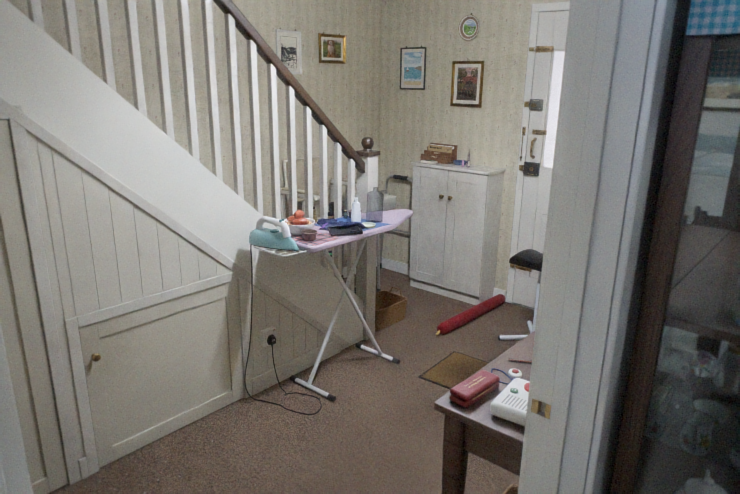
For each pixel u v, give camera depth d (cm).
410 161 461.7
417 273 451.4
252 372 298.4
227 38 250.2
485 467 248.0
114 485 233.6
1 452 38.8
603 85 90.1
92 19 289.0
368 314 360.9
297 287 311.6
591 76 91.0
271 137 279.5
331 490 232.7
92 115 211.7
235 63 254.0
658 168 104.2
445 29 416.0
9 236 198.4
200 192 253.3
